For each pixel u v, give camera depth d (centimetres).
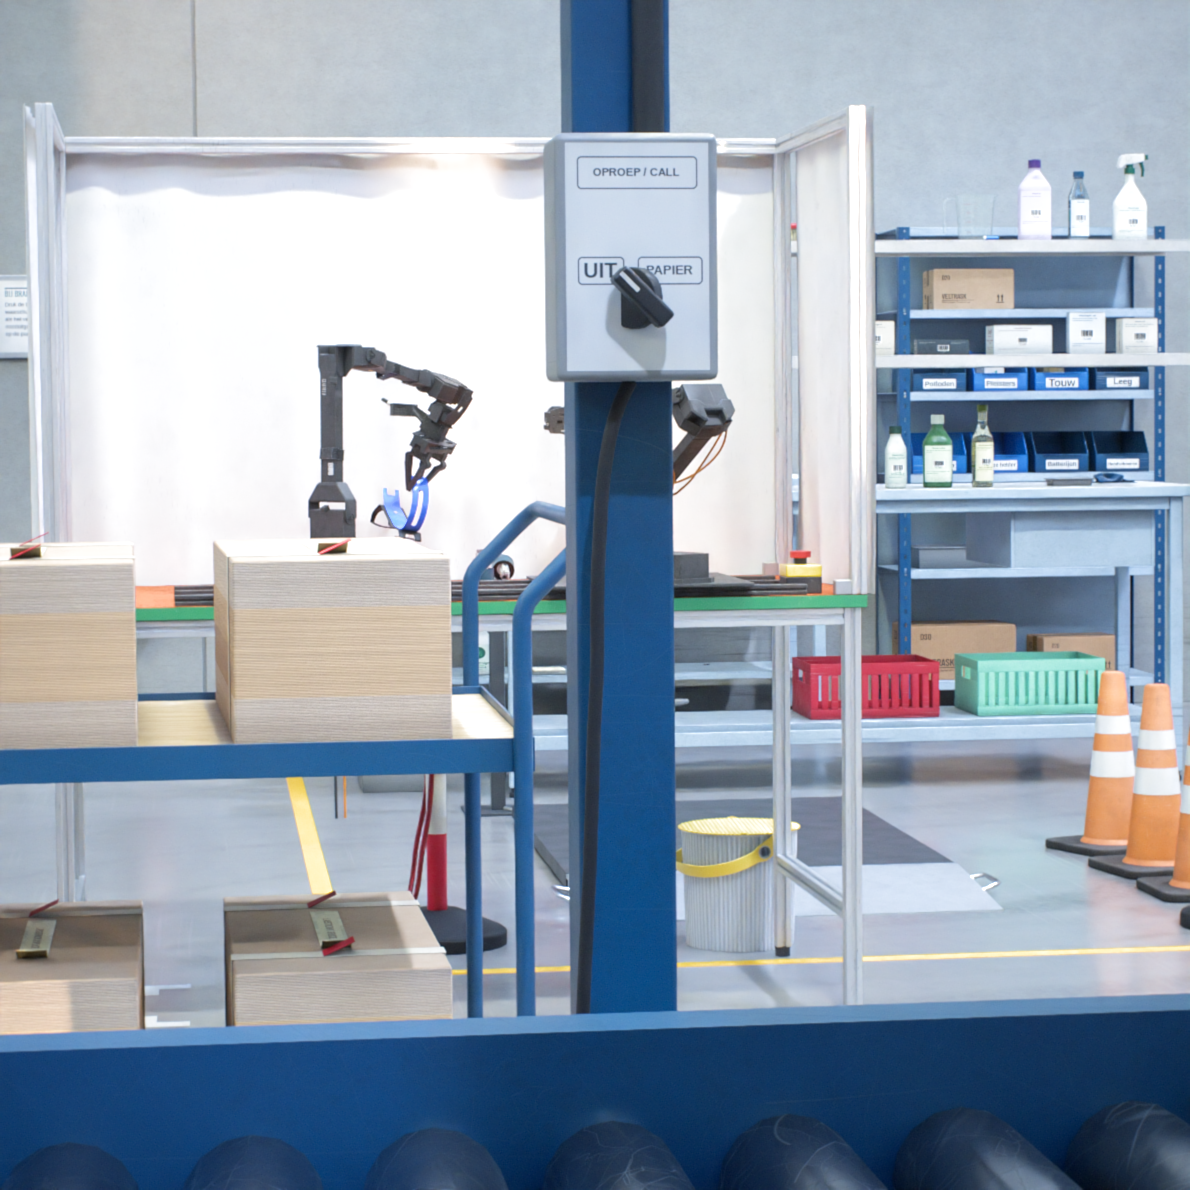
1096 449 1165.9
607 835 155.9
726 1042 107.7
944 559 1131.3
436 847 660.2
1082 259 1166.9
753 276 639.9
